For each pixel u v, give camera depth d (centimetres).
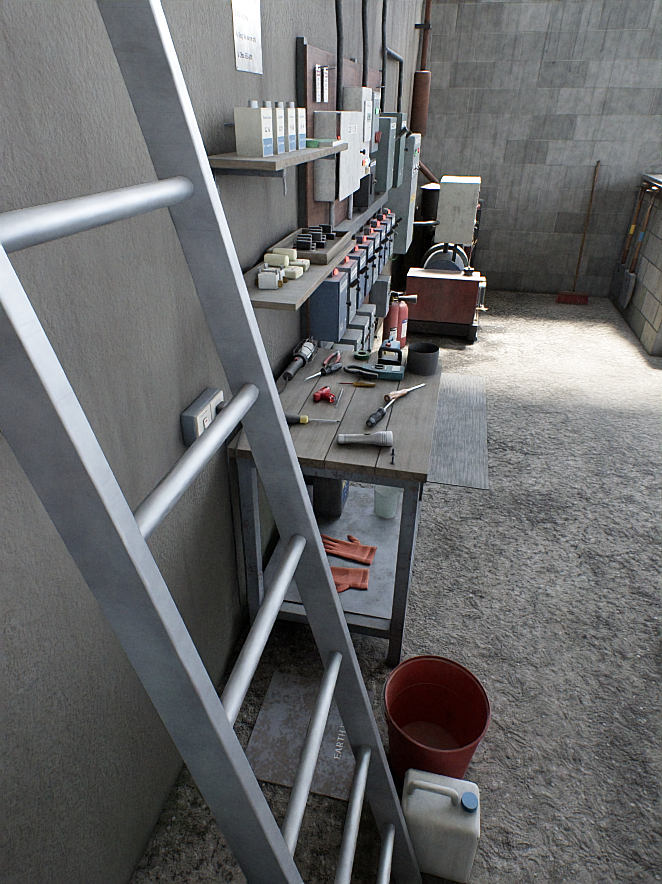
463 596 232.7
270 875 73.5
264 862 72.2
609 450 336.0
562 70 527.6
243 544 185.0
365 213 308.5
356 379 212.5
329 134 211.1
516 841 156.3
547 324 534.0
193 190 70.5
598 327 528.3
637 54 511.6
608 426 361.7
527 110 547.6
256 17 157.2
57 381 43.4
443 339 494.9
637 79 519.8
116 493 48.5
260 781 168.2
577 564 250.7
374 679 198.2
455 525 272.4
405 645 210.9
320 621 104.3
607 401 393.1
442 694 178.4
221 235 72.7
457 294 470.8
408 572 180.0
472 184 461.6
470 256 541.5
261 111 131.0
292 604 204.3
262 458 88.8
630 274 522.7
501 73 538.1
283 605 203.8
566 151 557.0
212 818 159.6
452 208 473.3
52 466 46.3
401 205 392.9
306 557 97.2
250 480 175.4
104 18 63.7
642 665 206.1
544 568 248.0
